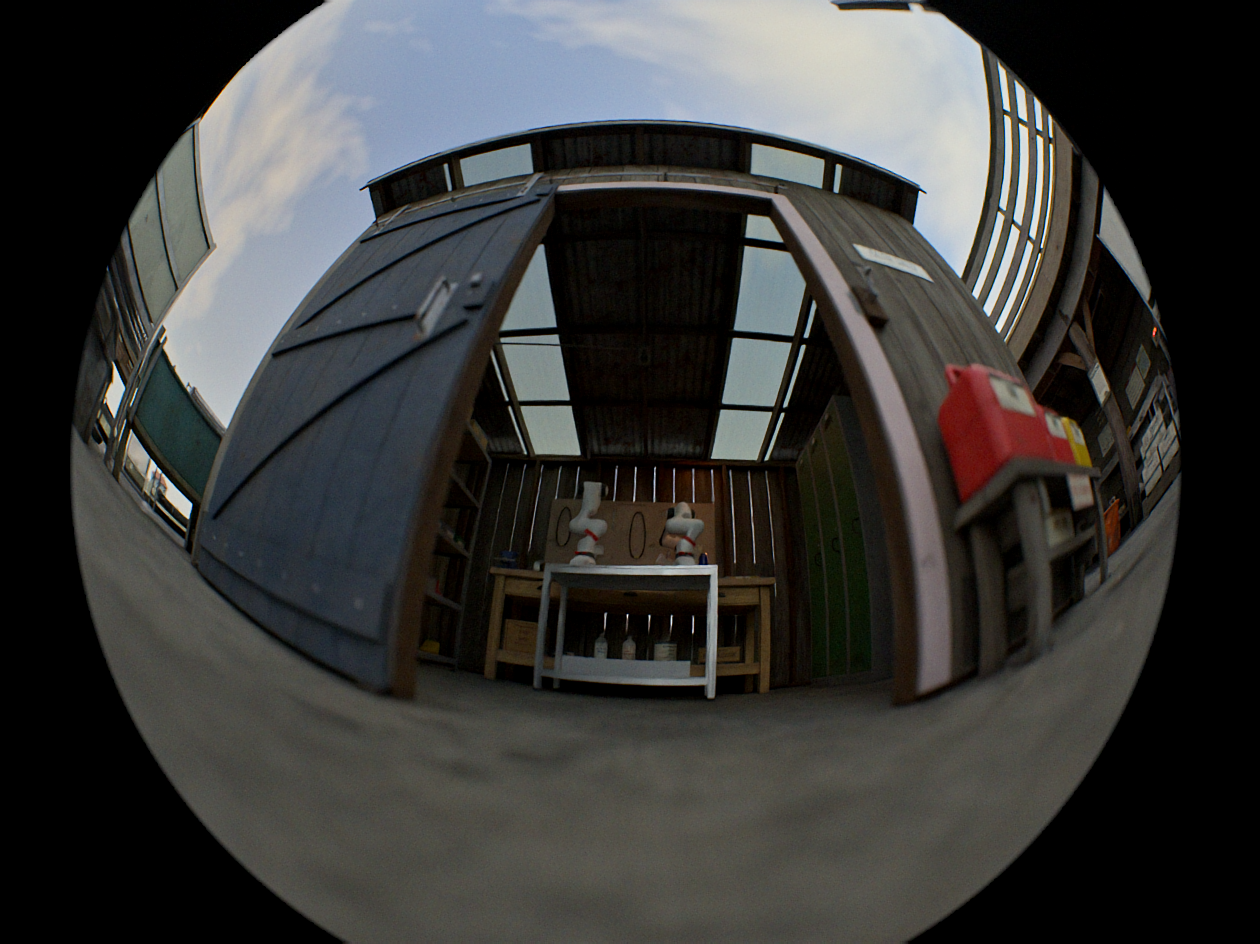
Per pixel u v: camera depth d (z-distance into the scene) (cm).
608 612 319.1
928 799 10.0
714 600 221.6
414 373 90.6
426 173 182.6
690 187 152.4
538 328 300.3
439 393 86.2
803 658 304.8
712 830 18.1
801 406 350.9
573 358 318.8
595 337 308.4
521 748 45.9
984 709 22.8
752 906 5.7
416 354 94.3
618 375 339.7
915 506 69.8
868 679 154.0
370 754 22.1
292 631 56.6
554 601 293.7
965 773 9.9
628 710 133.1
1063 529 43.0
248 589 60.2
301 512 71.8
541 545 373.6
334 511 71.7
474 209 147.1
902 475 73.8
